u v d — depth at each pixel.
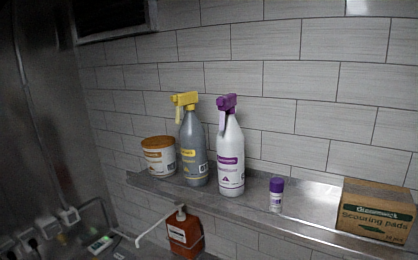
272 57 0.656
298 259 0.894
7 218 0.947
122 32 0.835
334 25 0.550
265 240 0.939
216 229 1.060
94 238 1.386
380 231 0.526
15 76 0.882
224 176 0.704
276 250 0.931
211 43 0.728
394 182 0.621
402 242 0.512
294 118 0.693
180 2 0.722
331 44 0.571
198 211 1.073
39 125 0.999
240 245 1.023
